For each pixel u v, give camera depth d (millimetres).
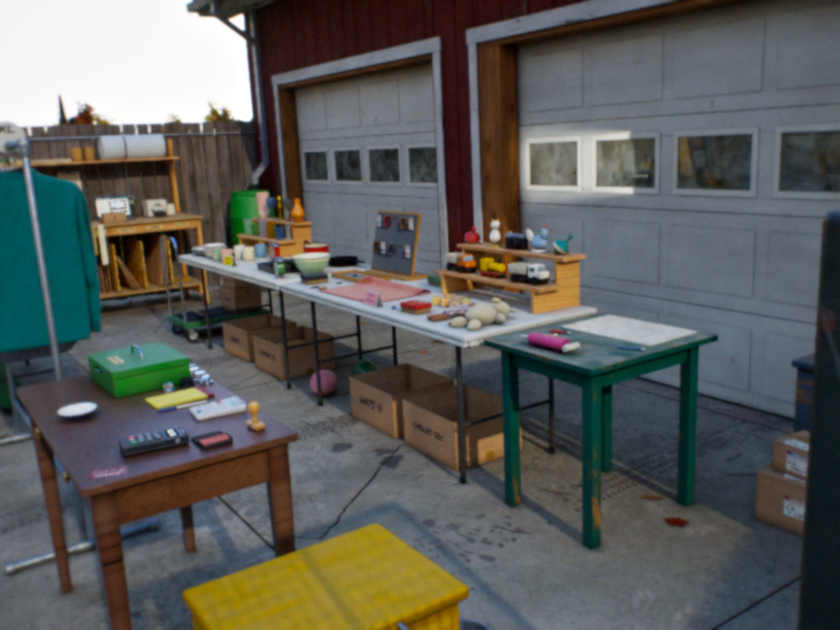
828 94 3694
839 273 115
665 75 4422
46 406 2440
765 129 3981
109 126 7958
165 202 8050
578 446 3906
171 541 3136
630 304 4905
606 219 4956
